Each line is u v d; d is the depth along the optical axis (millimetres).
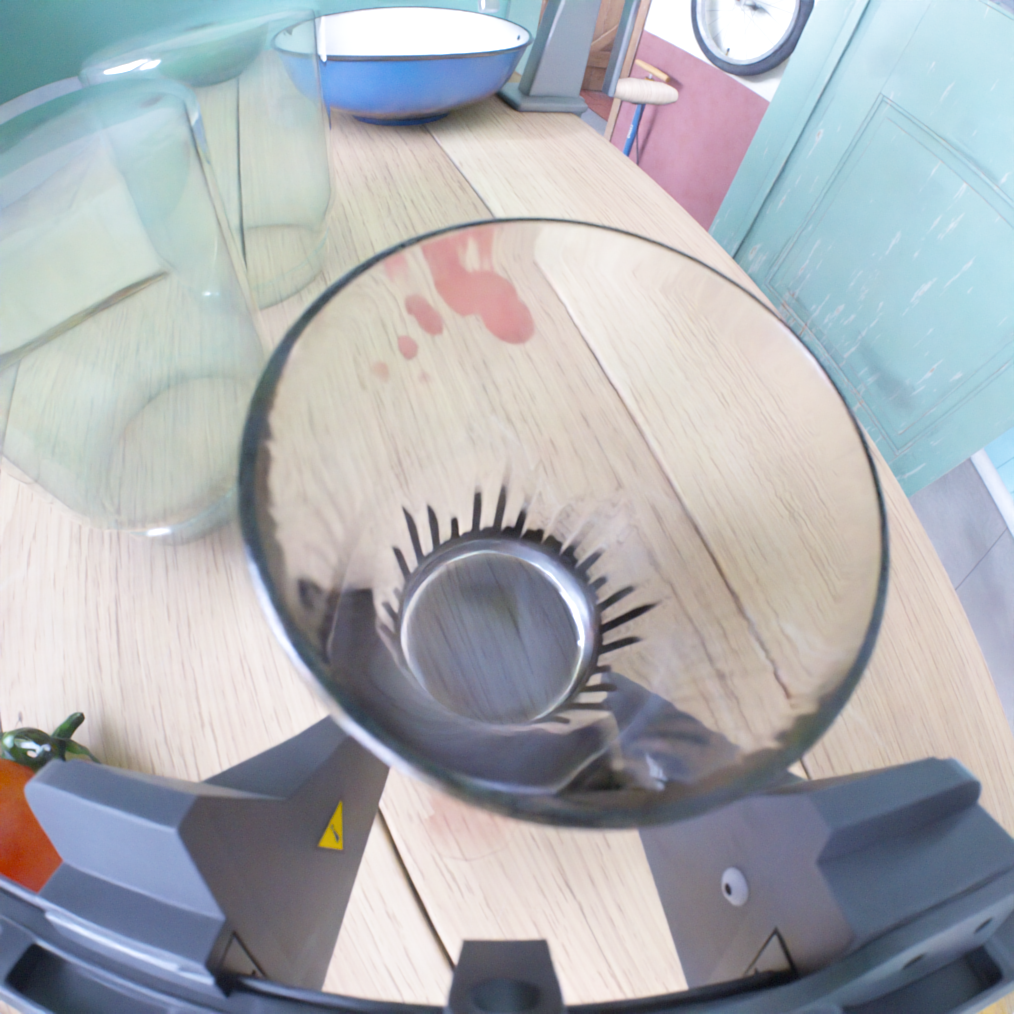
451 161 279
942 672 165
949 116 543
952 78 492
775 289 1185
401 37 308
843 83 702
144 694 127
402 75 225
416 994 100
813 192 929
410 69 221
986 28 376
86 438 161
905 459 977
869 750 147
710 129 1347
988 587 1136
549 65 305
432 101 252
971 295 684
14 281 184
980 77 444
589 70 2131
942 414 850
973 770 145
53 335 180
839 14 629
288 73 239
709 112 1311
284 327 196
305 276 212
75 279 191
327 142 276
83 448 159
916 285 797
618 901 120
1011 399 672
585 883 122
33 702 116
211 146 270
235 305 199
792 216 1019
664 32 1272
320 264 216
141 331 188
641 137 1666
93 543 144
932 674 164
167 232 221
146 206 222
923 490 1255
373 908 111
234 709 131
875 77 630
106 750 116
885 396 983
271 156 264
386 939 107
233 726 129
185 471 162
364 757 89
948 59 476
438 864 120
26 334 172
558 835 128
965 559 1167
